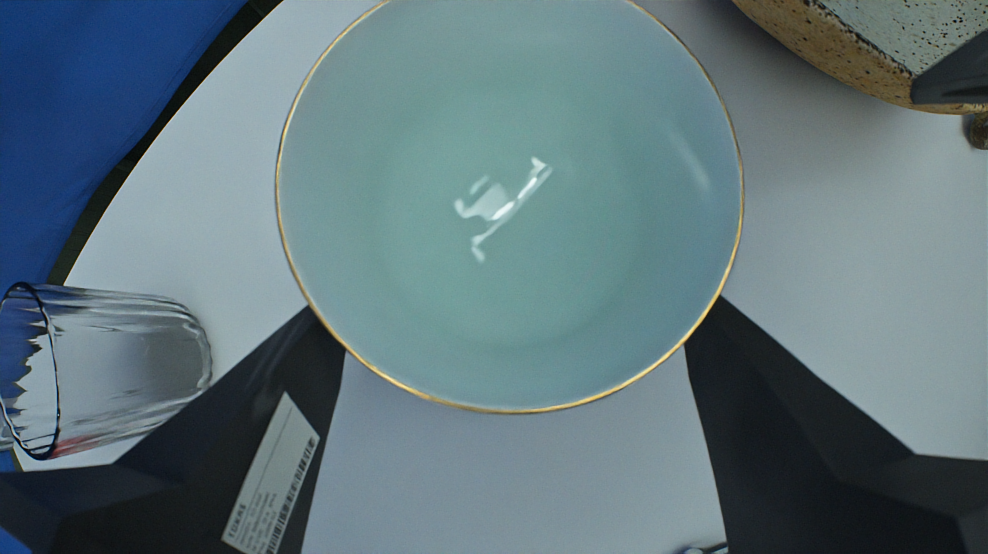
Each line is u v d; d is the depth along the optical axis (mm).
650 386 183
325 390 91
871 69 107
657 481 179
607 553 178
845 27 100
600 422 184
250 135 211
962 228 165
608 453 182
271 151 209
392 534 189
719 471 78
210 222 210
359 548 190
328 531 192
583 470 183
